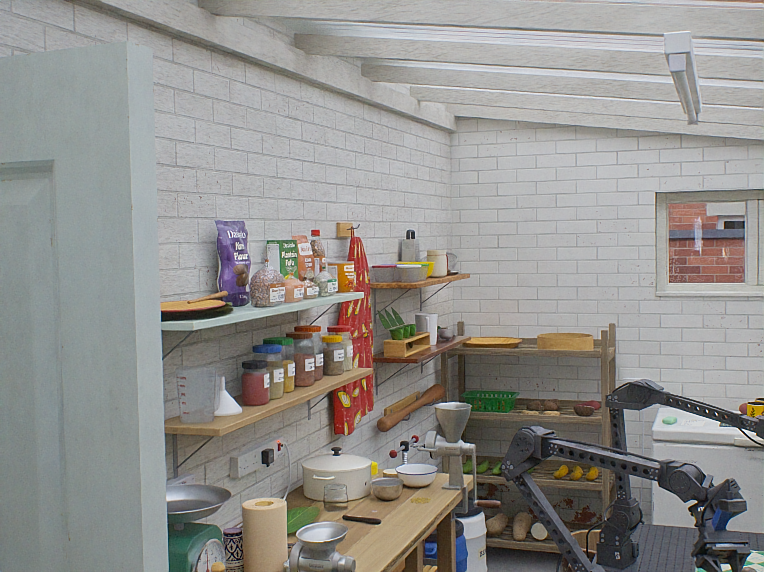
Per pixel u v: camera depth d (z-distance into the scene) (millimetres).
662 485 2198
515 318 5558
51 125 1077
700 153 5169
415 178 4989
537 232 5488
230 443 3113
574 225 5415
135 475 1054
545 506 2397
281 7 2828
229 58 3108
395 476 3653
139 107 1047
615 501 2937
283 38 3490
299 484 3620
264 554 2596
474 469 3500
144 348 1057
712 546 2072
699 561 2088
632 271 5322
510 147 5513
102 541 1079
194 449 2900
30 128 1090
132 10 2528
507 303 5569
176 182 2806
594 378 5425
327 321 3877
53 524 1120
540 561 5305
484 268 5603
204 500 2524
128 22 2580
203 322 2518
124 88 1031
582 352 5025
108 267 1054
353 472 3391
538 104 4685
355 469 3393
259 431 3307
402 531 3034
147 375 1061
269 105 3382
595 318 5405
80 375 1079
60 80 1067
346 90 3966
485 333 5623
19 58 1091
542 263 5488
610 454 2291
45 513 1121
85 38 2405
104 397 1066
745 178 5100
